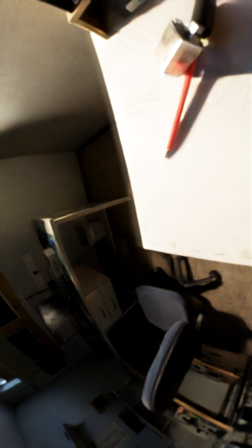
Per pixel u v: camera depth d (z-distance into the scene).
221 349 0.946
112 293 1.102
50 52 0.240
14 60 0.211
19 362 0.947
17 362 0.921
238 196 0.125
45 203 1.299
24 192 1.137
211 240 0.168
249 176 0.108
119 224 1.484
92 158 1.412
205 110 0.111
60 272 0.915
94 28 0.097
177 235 0.208
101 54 0.152
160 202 0.210
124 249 1.472
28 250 1.187
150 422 0.590
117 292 1.731
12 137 0.711
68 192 1.478
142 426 0.504
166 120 0.150
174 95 0.126
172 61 0.081
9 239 1.054
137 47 0.112
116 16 0.087
